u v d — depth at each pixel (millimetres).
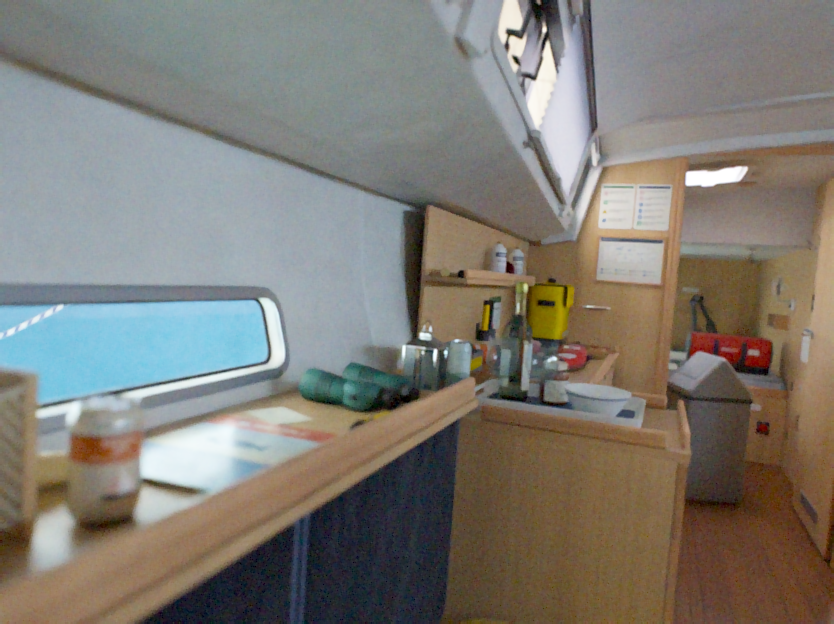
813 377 3341
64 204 826
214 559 541
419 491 1092
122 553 444
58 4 597
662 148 2945
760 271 6209
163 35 686
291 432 916
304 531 750
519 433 1292
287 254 1332
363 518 886
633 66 1862
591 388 1466
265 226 1256
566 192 2397
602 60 1735
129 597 460
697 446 3516
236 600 618
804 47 1797
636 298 3075
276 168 1287
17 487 532
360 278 1650
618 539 1224
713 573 2652
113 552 437
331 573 807
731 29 1665
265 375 1188
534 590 1292
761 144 2789
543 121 1515
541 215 2451
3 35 681
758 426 4479
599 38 1584
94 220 872
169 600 535
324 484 719
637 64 1853
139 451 591
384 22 759
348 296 1569
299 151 1229
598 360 2558
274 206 1284
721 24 1633
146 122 961
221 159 1127
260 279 1236
